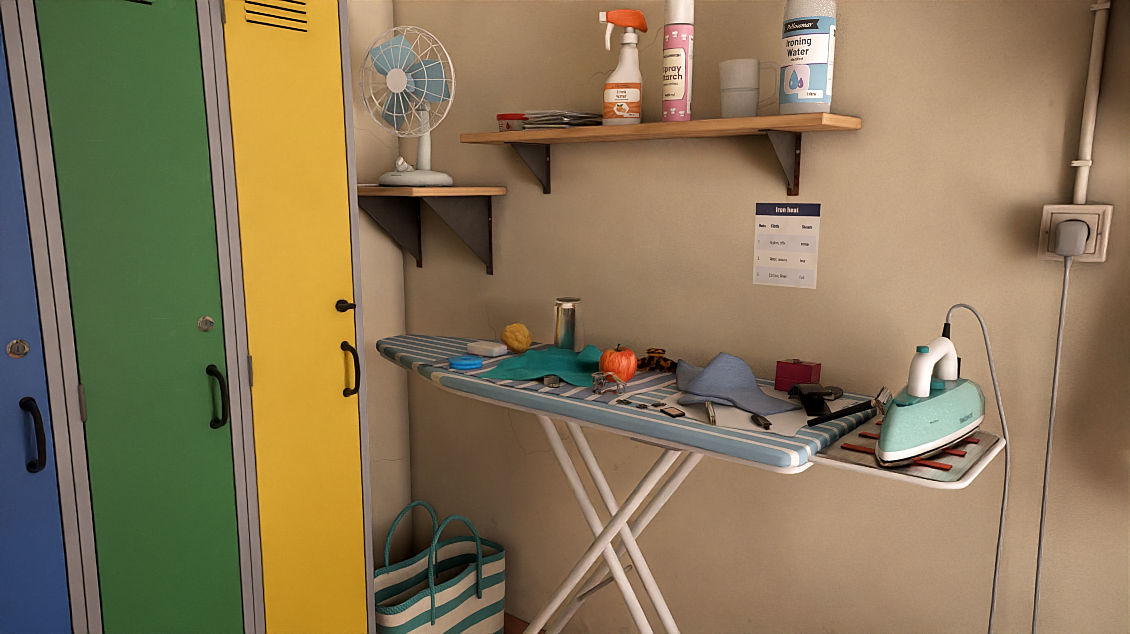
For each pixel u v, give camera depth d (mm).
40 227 1224
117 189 1299
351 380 1684
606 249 1817
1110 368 1238
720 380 1412
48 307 1243
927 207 1371
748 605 1702
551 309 1948
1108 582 1280
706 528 1744
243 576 1544
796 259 1530
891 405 1166
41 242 1227
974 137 1313
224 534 1504
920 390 1188
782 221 1538
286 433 1580
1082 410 1269
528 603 2137
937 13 1325
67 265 1258
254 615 1573
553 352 1697
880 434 1142
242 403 1502
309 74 1536
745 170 1574
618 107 1615
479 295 2104
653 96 1686
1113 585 1276
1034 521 1333
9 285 1202
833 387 1434
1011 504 1351
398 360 1807
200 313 1422
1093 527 1282
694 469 1743
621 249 1790
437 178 1911
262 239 1497
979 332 1346
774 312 1574
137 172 1319
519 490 2103
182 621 1462
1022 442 1328
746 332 1619
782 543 1631
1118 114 1192
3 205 1186
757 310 1597
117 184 1298
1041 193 1265
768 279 1572
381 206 2120
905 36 1360
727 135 1568
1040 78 1247
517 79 1921
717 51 1580
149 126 1326
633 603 1555
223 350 1462
